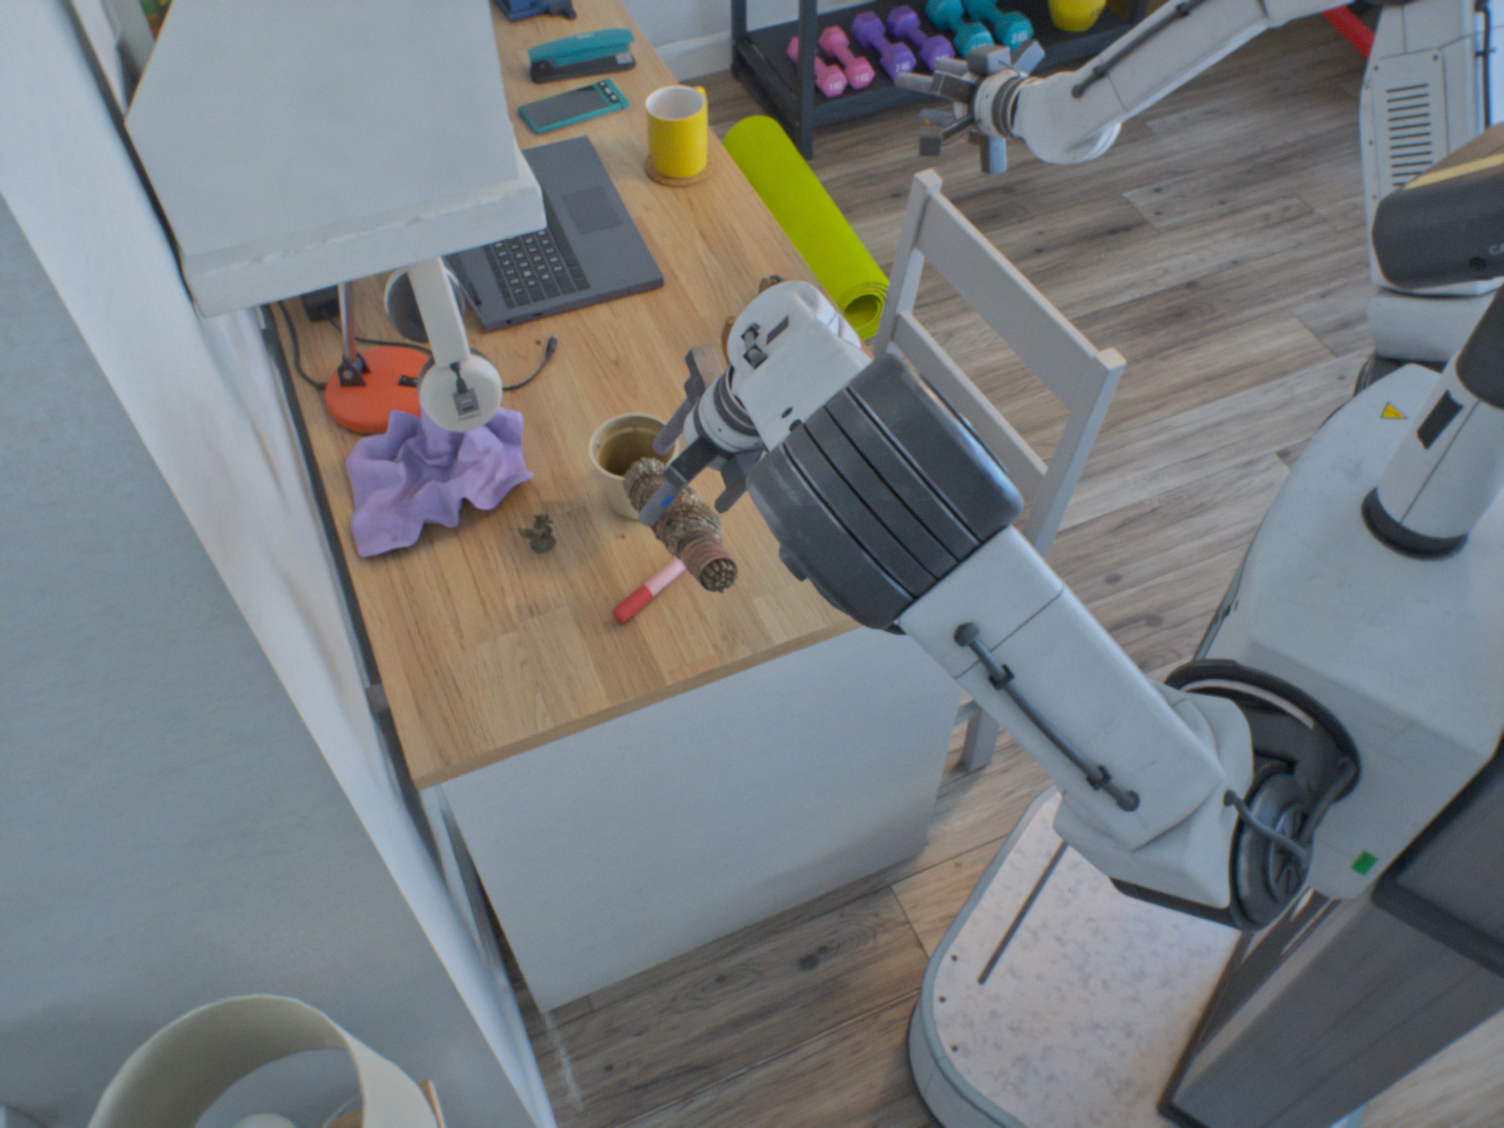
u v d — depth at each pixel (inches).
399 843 41.88
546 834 53.95
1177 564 87.97
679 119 64.34
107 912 32.18
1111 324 103.13
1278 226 110.74
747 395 27.66
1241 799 28.67
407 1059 47.55
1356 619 31.56
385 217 36.84
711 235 64.72
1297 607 31.80
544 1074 67.33
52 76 25.70
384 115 34.82
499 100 35.77
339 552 62.27
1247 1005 49.84
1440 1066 67.23
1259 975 51.07
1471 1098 66.23
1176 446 94.81
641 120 71.03
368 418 55.77
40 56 25.09
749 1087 66.84
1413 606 31.79
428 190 37.08
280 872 34.13
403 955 40.89
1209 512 90.83
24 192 19.30
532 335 60.20
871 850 71.21
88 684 25.80
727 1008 69.39
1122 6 126.65
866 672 54.88
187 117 32.84
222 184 34.57
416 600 50.67
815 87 116.56
